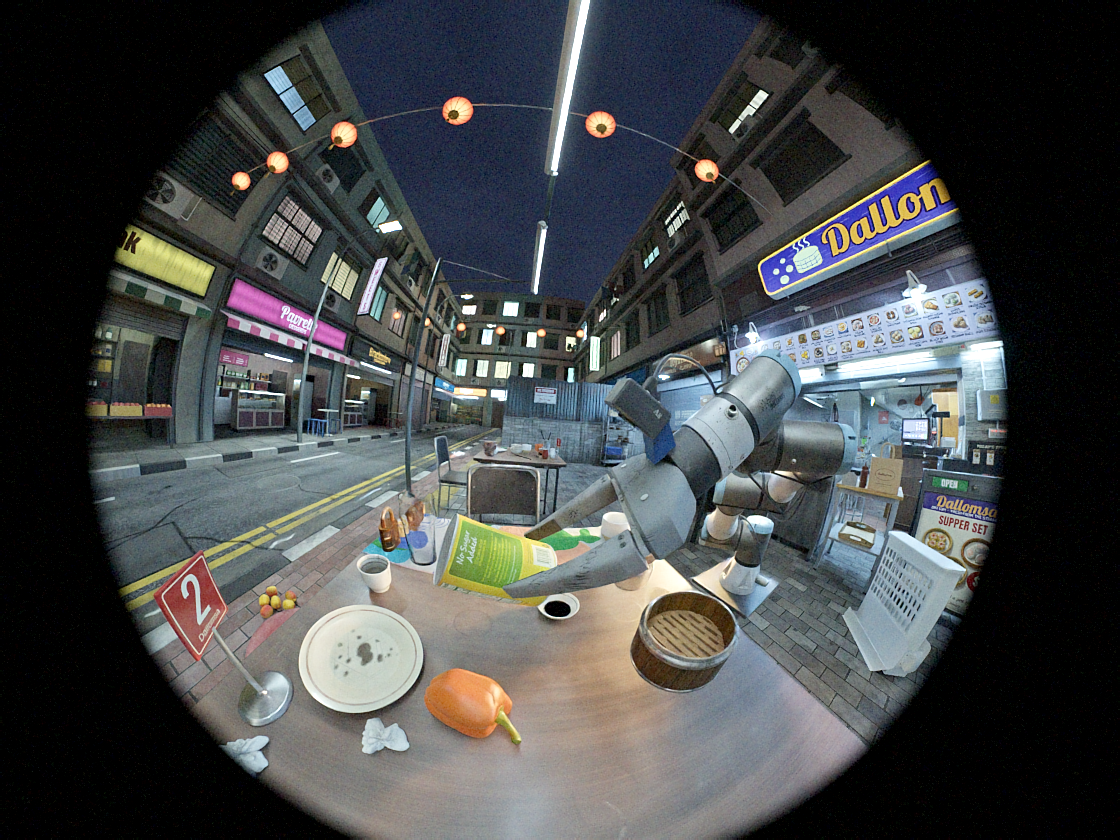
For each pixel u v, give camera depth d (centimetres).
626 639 22.2
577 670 17.0
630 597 33.0
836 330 116.2
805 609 39.5
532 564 17.5
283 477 150.0
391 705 6.6
